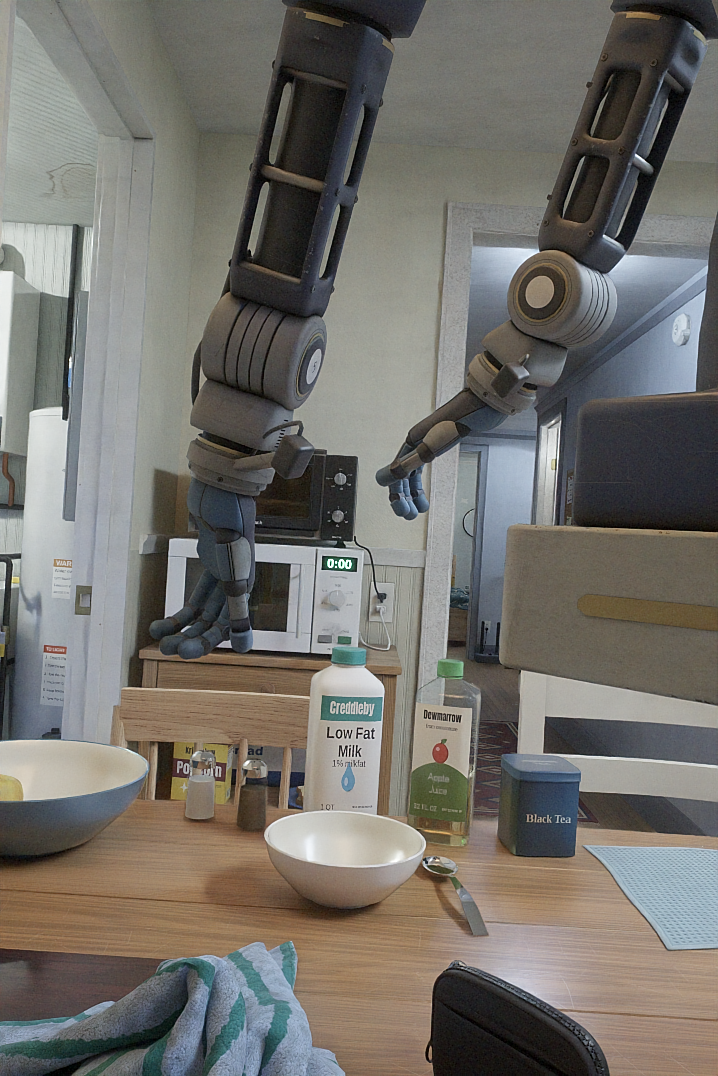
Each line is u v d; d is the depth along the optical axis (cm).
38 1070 54.6
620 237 73.9
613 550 24.9
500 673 782.9
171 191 229.5
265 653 221.1
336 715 106.0
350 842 99.4
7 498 349.0
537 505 664.7
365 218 258.4
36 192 315.2
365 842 99.1
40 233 348.8
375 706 107.0
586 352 512.9
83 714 209.5
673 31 65.4
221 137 258.7
